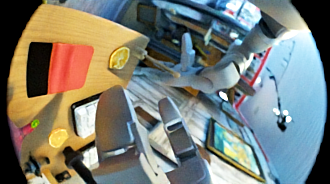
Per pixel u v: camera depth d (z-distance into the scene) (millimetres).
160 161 576
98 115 62
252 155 1023
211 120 1258
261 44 199
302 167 575
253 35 203
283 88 1950
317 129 574
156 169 52
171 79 311
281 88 2045
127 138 52
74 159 181
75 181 265
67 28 89
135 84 1146
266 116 2273
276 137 1530
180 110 1084
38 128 108
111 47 179
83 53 129
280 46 2669
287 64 1974
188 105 1316
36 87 83
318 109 651
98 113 63
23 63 54
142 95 1019
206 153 693
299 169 611
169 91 1501
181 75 298
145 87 1219
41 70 81
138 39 225
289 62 1911
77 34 108
